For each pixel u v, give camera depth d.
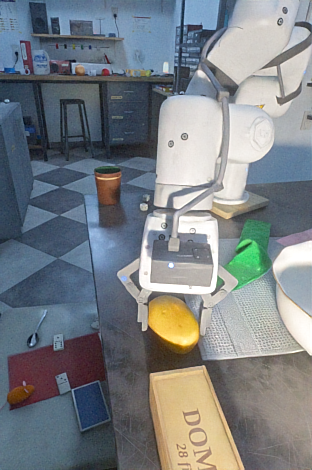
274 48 0.423
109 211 0.835
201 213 0.413
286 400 0.388
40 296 1.632
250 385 0.404
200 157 0.360
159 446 0.322
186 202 0.369
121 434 0.348
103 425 0.623
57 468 0.567
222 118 0.364
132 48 3.780
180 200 0.369
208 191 0.352
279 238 0.727
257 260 0.614
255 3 0.392
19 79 3.162
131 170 3.436
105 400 0.670
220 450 0.294
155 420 0.337
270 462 0.328
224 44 0.423
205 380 0.357
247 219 0.799
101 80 3.289
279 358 0.442
